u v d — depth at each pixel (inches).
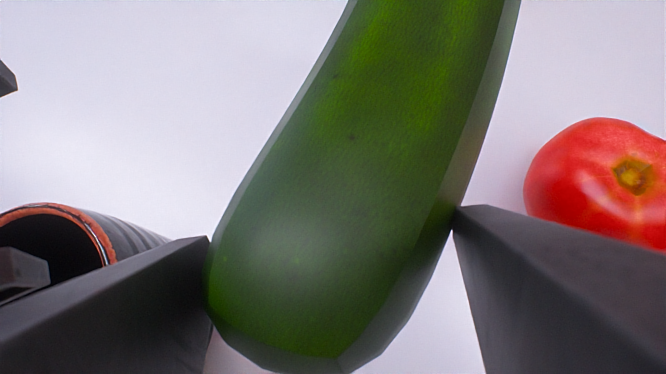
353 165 3.38
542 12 10.12
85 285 2.64
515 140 9.36
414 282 3.47
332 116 3.60
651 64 9.36
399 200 3.37
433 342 8.48
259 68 10.88
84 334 2.28
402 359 8.48
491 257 2.72
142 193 10.40
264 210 3.34
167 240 8.44
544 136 9.29
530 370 2.17
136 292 2.81
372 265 3.21
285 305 3.08
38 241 7.64
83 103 11.43
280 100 10.53
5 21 12.76
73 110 11.42
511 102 9.61
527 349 2.19
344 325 3.14
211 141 10.50
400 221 3.35
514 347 2.42
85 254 8.79
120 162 10.74
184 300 3.46
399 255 3.31
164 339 3.08
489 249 2.75
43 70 11.98
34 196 10.86
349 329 3.16
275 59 10.88
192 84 11.06
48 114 11.51
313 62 10.68
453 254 8.89
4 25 12.72
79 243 8.38
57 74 11.86
